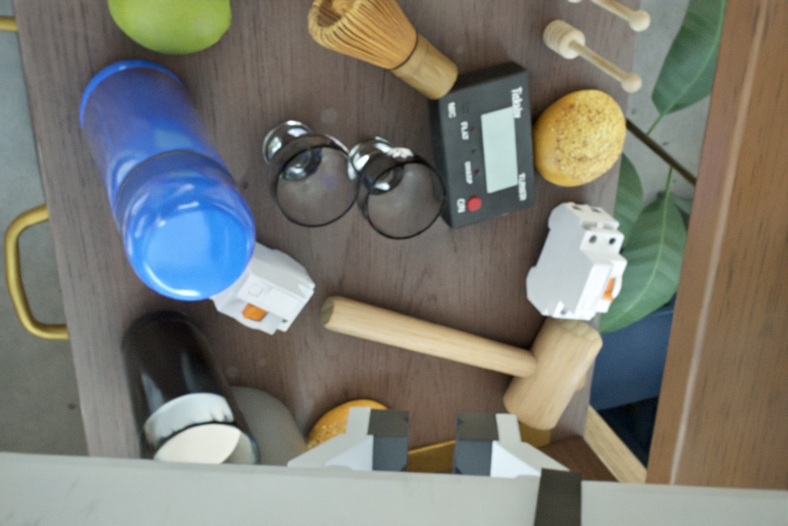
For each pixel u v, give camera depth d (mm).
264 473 206
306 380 831
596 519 195
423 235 806
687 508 200
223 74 688
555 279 827
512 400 883
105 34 649
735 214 354
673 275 1099
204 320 771
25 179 1499
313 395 840
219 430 684
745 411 405
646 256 1075
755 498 205
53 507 192
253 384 814
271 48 692
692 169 1944
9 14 1387
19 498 194
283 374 820
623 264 808
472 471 245
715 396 395
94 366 756
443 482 206
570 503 192
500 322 876
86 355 749
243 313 699
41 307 1601
